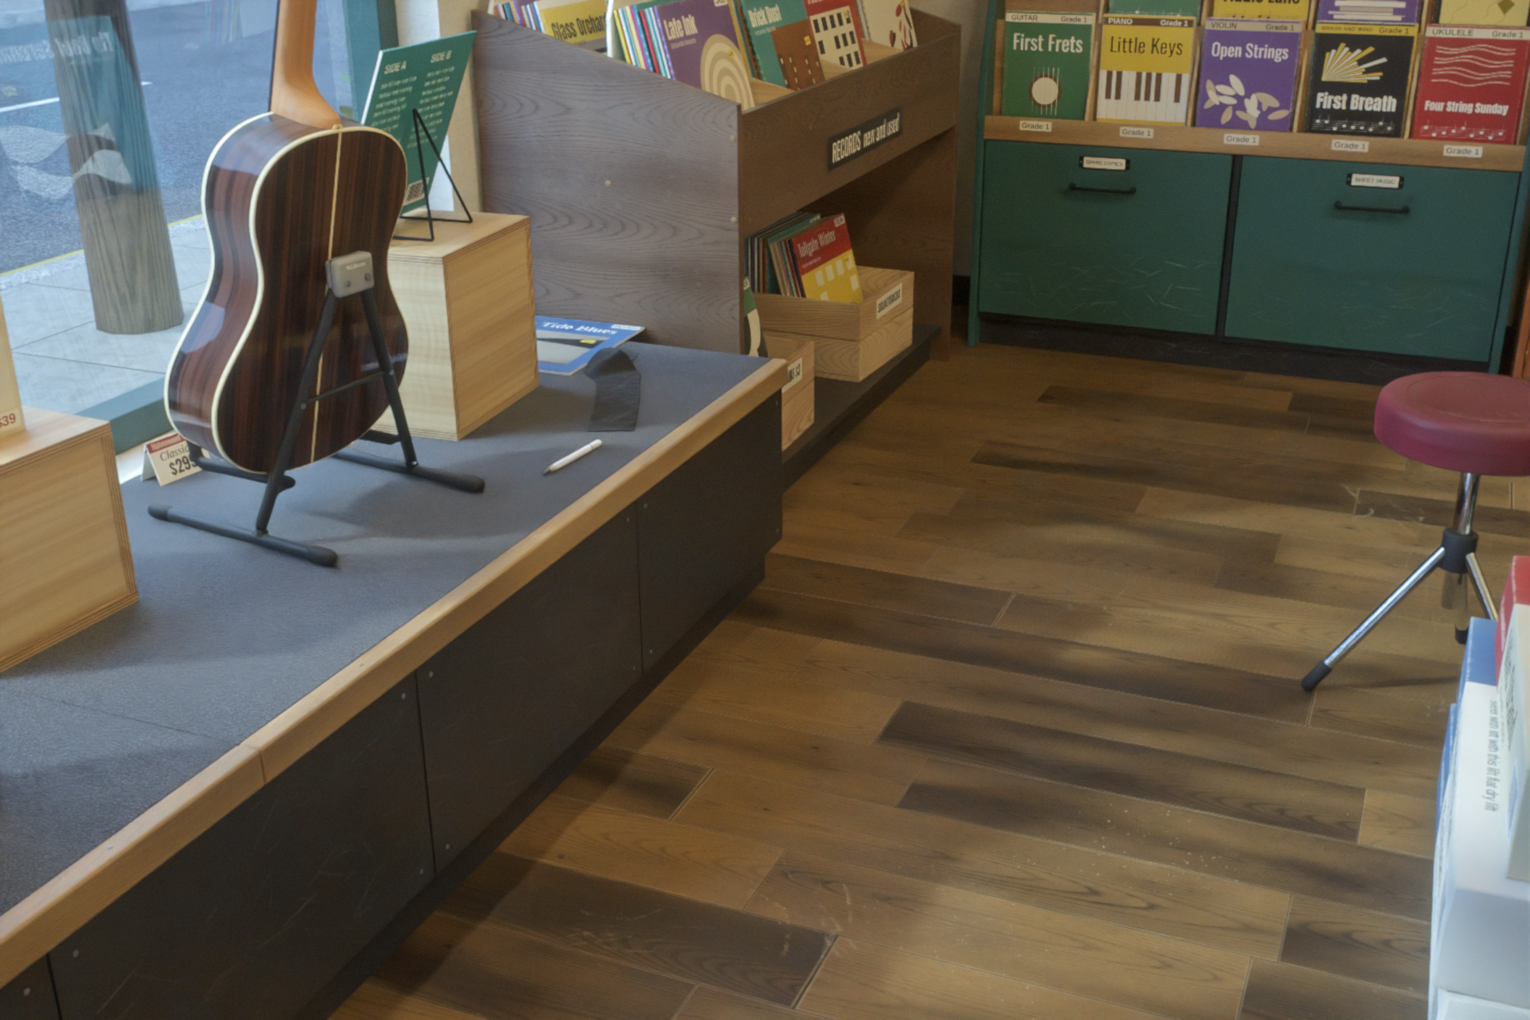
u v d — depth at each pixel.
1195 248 4.312
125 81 4.619
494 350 2.726
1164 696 2.766
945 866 2.318
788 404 3.579
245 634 2.004
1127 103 4.302
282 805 1.820
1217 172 4.222
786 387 3.550
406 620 2.036
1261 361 4.387
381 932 2.115
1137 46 4.242
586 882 2.289
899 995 2.062
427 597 2.097
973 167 4.897
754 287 4.088
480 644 2.168
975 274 4.571
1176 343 4.459
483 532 2.291
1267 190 4.190
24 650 1.945
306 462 2.334
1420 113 4.026
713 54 3.199
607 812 2.453
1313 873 2.295
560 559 2.341
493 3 3.141
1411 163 4.034
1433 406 2.542
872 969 2.109
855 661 2.892
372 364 2.373
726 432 2.835
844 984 2.082
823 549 3.343
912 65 3.876
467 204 3.239
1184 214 4.292
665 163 3.078
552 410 2.773
